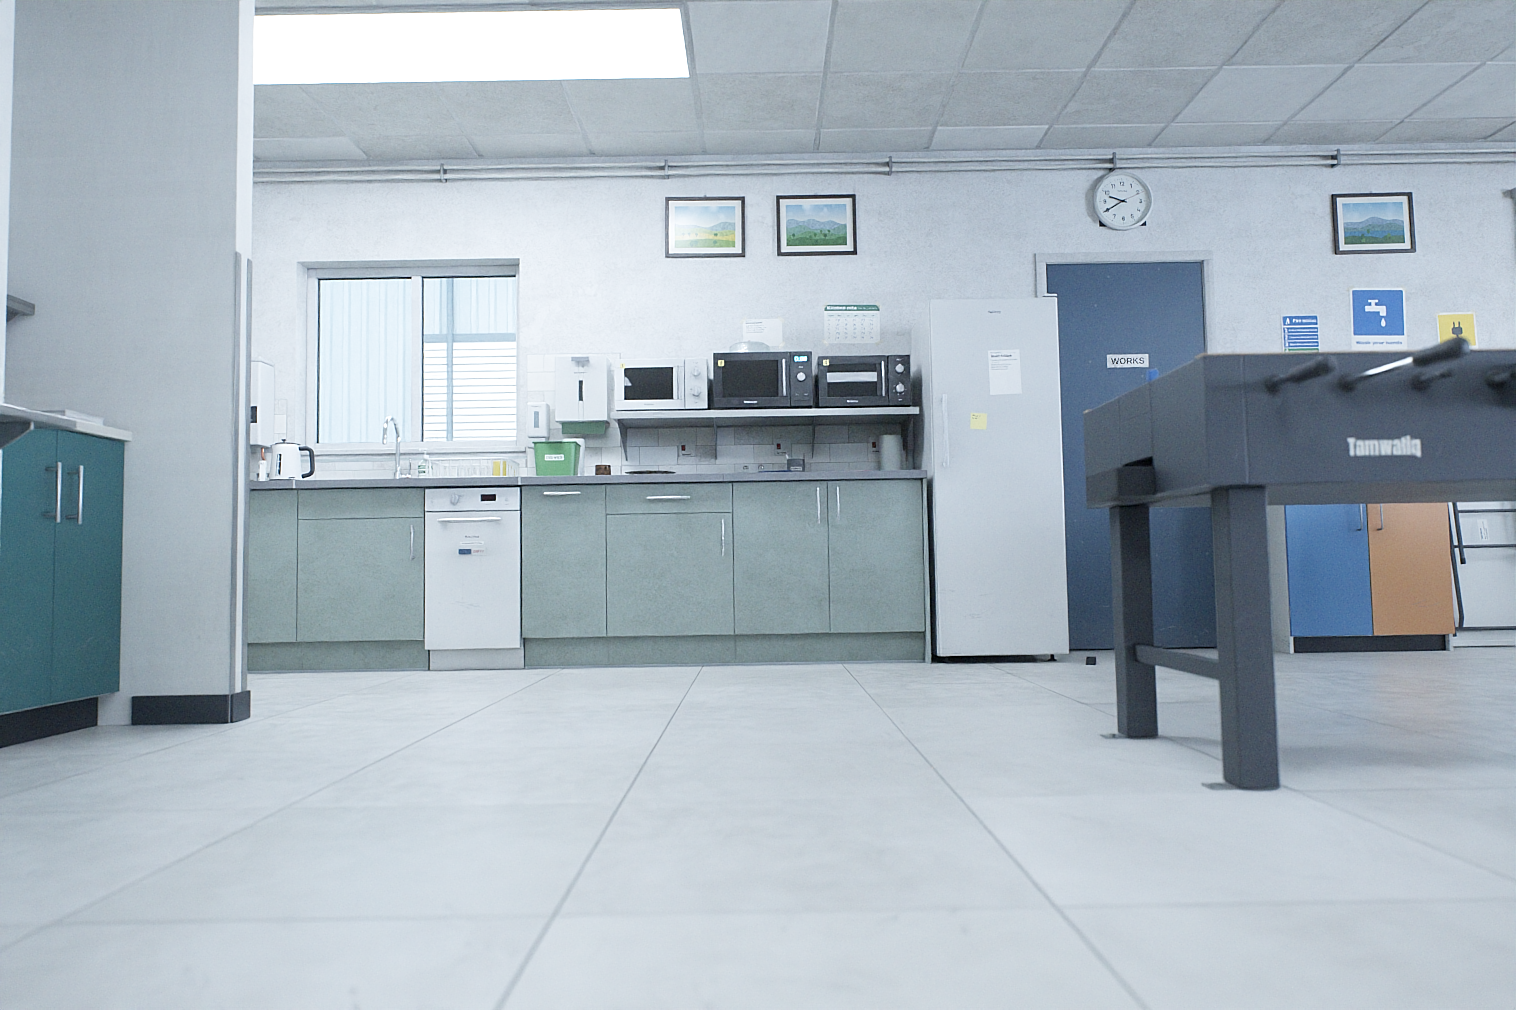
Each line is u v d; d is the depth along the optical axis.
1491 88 4.948
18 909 1.415
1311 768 2.232
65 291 3.301
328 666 4.900
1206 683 3.845
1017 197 5.564
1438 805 1.878
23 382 3.283
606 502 4.883
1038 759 2.389
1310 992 1.071
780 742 2.687
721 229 5.547
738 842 1.702
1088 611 5.430
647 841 1.718
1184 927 1.269
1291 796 1.968
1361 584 5.038
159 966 1.197
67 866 1.625
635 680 4.296
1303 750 2.446
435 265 5.655
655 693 3.820
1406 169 5.574
